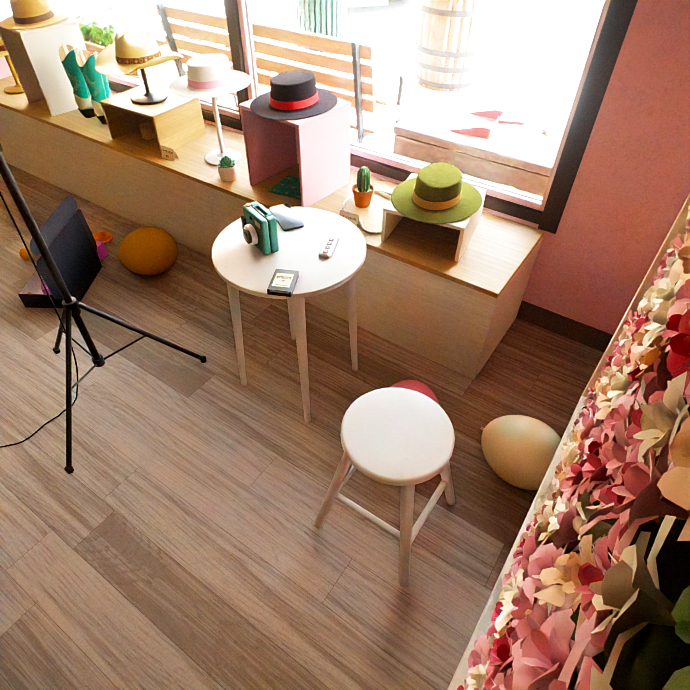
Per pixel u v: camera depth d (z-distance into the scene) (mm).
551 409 1906
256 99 1985
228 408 1904
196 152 2433
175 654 1329
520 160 2185
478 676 801
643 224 1739
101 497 1646
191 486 1674
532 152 2227
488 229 1959
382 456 1239
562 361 2081
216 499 1642
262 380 2003
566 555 512
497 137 2338
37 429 1834
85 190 2936
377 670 1305
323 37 2435
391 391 1383
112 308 2308
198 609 1407
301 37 2505
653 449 352
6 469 1717
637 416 445
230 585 1453
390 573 1478
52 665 1311
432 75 4234
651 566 291
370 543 1541
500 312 1866
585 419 988
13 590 1441
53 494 1653
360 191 2034
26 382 1992
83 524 1581
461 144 2296
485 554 1518
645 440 399
